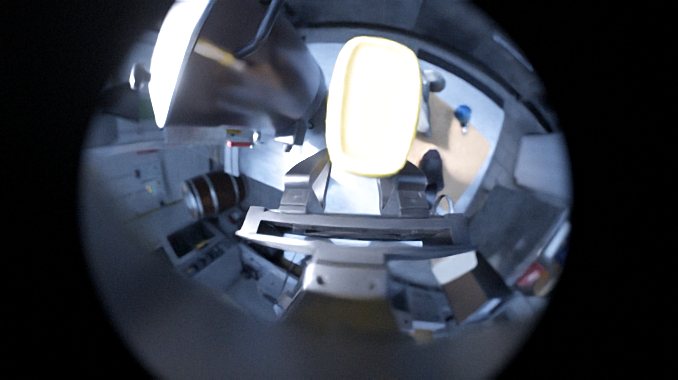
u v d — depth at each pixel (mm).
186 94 69
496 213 577
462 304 670
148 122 658
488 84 398
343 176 459
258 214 80
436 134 294
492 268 608
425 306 1087
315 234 91
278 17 68
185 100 75
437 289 1408
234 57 74
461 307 664
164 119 75
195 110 99
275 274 1283
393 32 565
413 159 352
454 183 318
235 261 1343
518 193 373
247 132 528
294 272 1623
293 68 151
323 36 784
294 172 81
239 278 1490
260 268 1320
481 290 515
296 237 711
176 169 1389
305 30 779
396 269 1535
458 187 316
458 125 250
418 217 59
